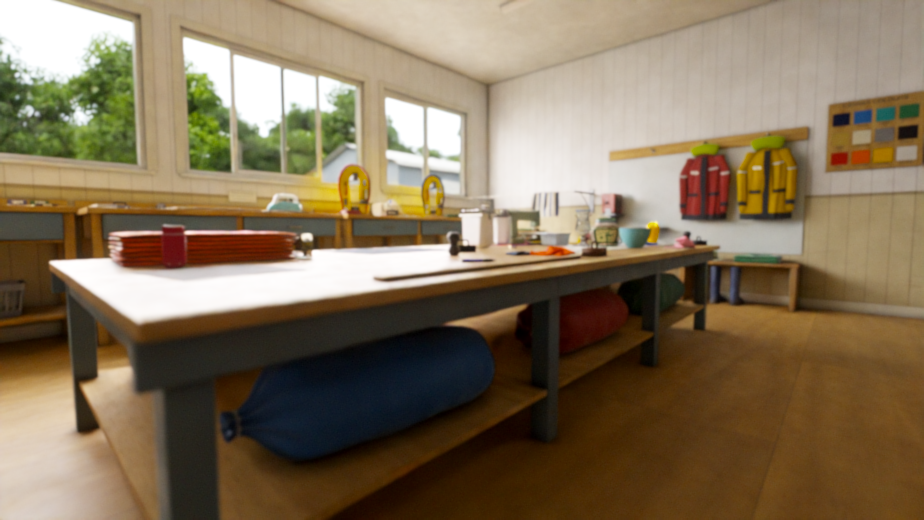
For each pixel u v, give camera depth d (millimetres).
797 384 1985
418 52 5145
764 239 4116
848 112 3650
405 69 5143
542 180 5768
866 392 1881
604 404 1770
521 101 5929
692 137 4504
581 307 1874
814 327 3138
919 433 1497
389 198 5045
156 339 549
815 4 3771
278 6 3978
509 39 4796
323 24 4324
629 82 4917
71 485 1203
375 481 913
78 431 1520
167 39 3344
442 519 1067
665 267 2241
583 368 1654
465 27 4509
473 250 2163
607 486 1203
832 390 1908
